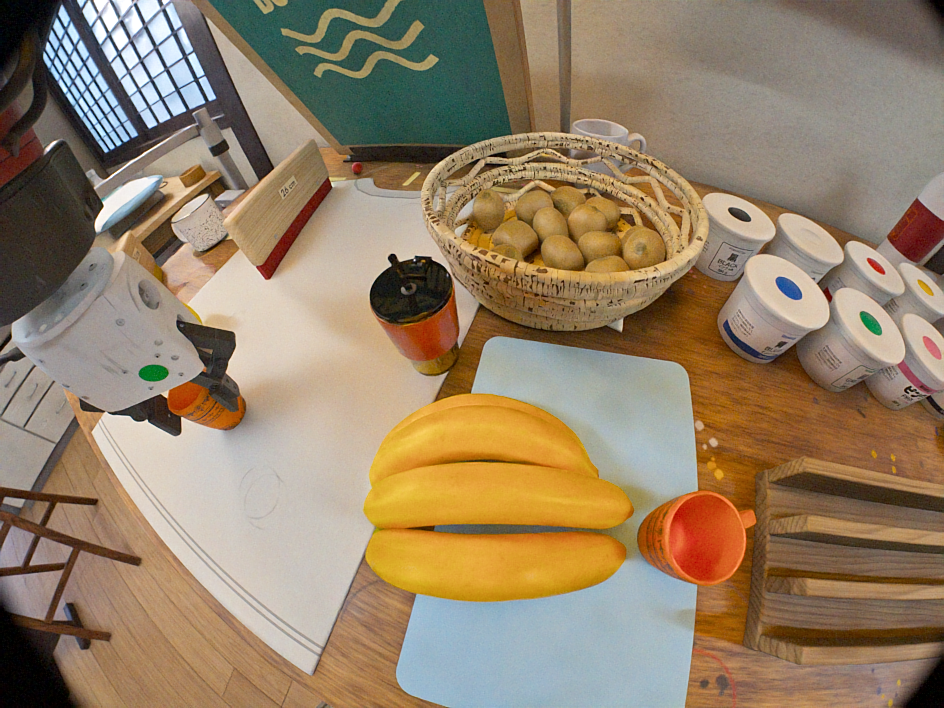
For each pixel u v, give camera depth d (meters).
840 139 0.310
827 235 0.275
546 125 0.521
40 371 0.855
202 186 0.856
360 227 0.441
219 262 0.439
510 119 0.397
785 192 0.426
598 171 0.414
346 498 0.223
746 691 0.116
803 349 0.259
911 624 0.090
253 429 0.260
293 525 0.209
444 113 0.414
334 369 0.296
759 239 0.271
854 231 0.399
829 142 0.324
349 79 0.366
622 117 0.459
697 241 0.228
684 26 0.308
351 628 0.167
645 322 0.308
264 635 0.156
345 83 0.375
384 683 0.145
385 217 0.450
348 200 0.497
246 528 0.205
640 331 0.302
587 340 0.300
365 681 0.145
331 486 0.229
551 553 0.138
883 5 0.145
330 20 0.265
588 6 0.334
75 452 0.990
